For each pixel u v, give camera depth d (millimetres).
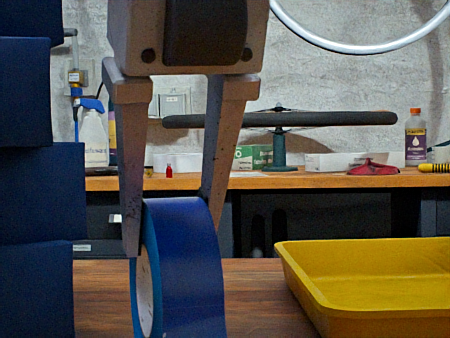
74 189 519
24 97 467
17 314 488
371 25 2788
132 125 380
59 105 2921
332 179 2171
